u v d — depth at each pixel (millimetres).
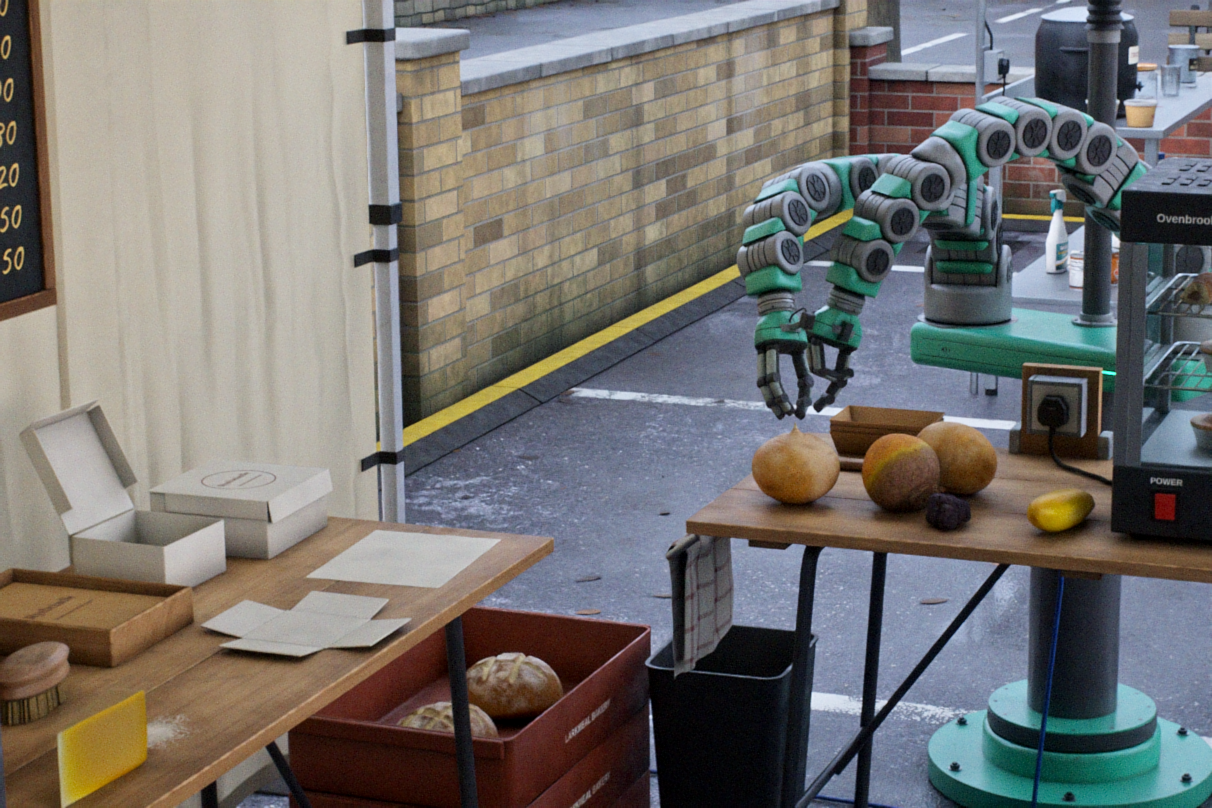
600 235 8908
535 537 3760
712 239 10016
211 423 4149
